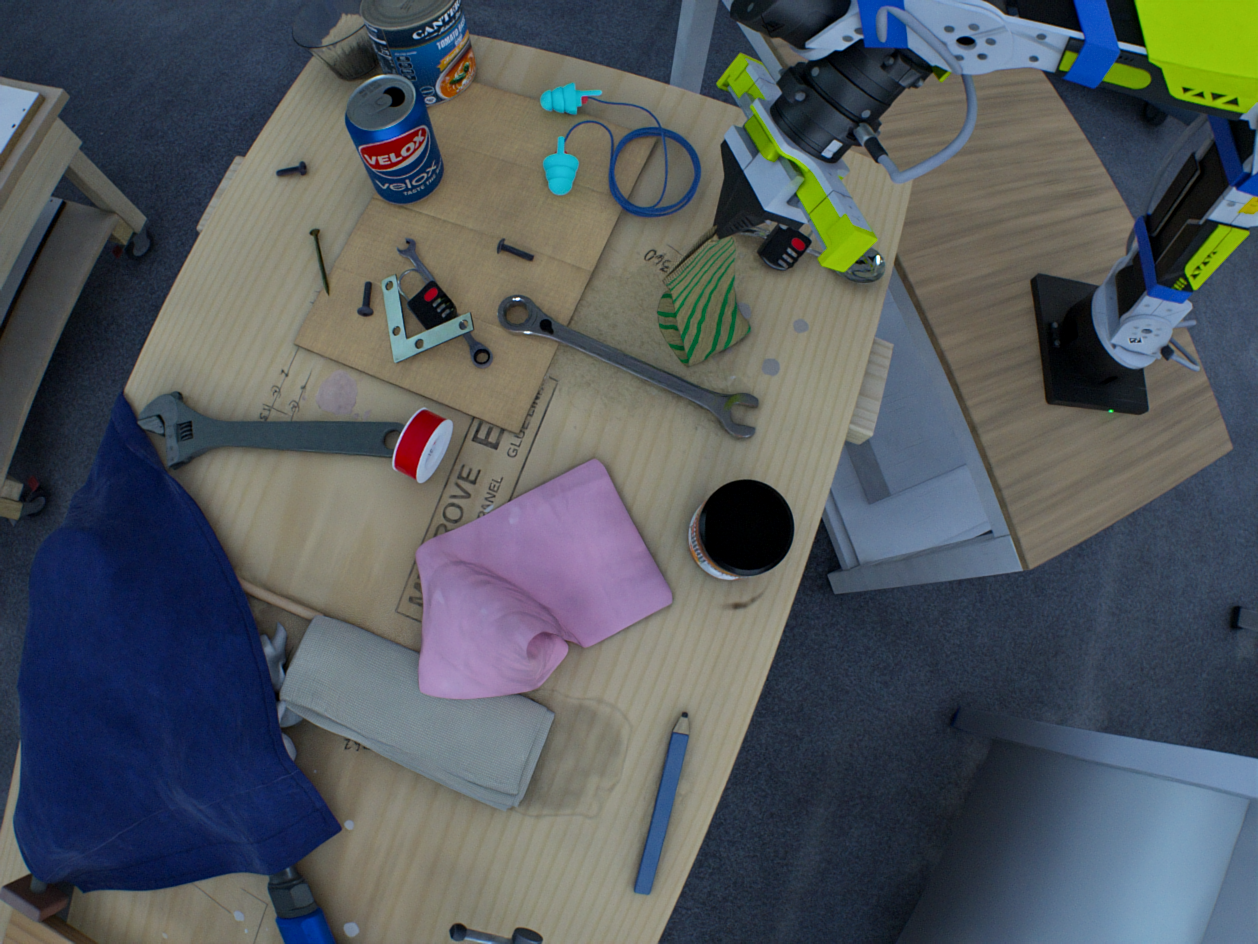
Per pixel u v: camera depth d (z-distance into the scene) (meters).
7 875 0.517
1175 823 0.618
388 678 0.555
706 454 0.604
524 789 0.554
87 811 0.477
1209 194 0.397
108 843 0.495
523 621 0.502
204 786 0.506
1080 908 0.695
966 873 0.988
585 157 0.641
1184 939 0.527
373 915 0.534
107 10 1.553
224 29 1.530
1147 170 1.536
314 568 0.581
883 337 1.153
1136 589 1.349
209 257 0.624
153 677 0.518
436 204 0.630
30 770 0.460
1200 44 0.282
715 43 1.531
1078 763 0.862
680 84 1.107
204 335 0.611
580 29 1.529
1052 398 0.691
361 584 0.580
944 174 0.744
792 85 0.409
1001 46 0.321
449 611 0.525
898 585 1.020
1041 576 1.349
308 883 0.537
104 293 1.399
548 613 0.542
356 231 0.625
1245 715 1.304
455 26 0.573
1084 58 0.305
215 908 0.527
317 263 0.624
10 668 1.254
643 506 0.596
